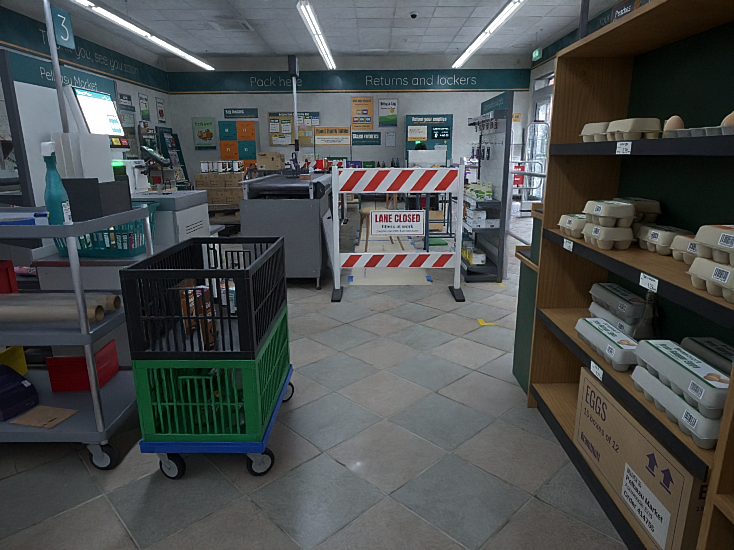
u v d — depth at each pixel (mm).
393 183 3580
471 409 2102
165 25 8066
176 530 1437
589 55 1719
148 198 2504
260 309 1611
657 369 1186
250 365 1520
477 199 4147
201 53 10319
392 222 3660
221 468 1719
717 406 1007
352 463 1742
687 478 1071
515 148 11184
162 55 10497
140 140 8822
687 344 1277
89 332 1564
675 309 1518
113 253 2265
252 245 3869
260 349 1586
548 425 1968
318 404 2153
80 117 2456
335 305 3557
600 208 1487
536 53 8666
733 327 902
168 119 10942
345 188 3593
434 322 3186
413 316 3305
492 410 2093
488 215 4515
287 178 4594
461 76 10794
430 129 10277
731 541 993
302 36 8889
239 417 1640
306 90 10902
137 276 1451
